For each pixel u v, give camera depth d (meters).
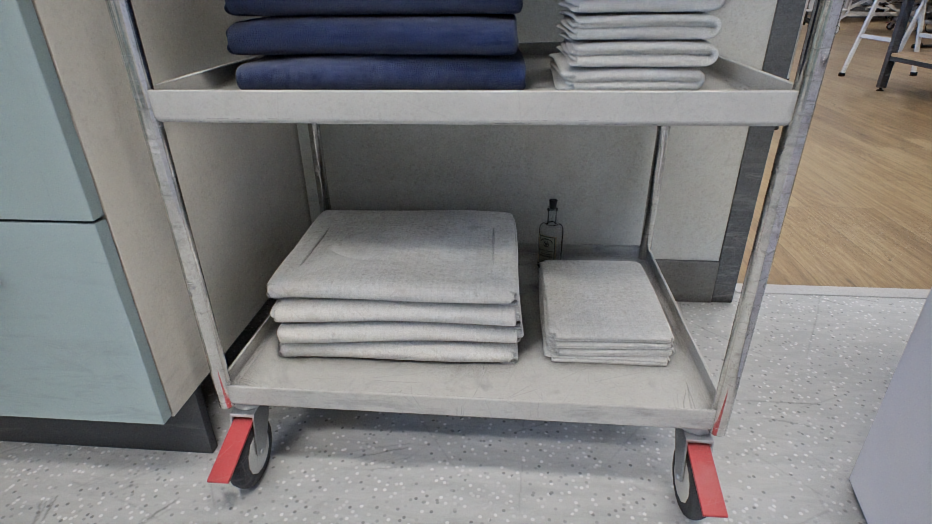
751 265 0.575
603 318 0.809
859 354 1.026
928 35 3.628
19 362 0.686
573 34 0.623
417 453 0.825
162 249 0.696
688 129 1.043
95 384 0.692
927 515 0.579
